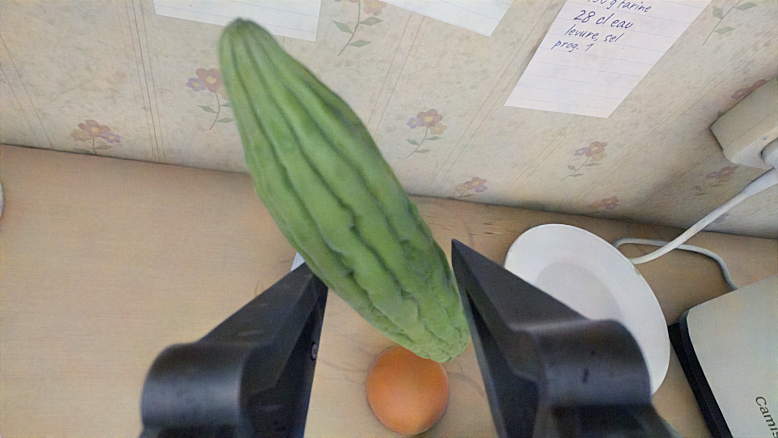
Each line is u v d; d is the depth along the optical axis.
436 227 0.462
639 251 0.538
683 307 0.511
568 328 0.089
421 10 0.291
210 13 0.282
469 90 0.358
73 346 0.309
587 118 0.396
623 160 0.454
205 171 0.413
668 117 0.403
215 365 0.087
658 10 0.303
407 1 0.285
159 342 0.327
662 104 0.388
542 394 0.085
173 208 0.385
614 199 0.518
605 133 0.416
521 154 0.433
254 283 0.372
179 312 0.342
